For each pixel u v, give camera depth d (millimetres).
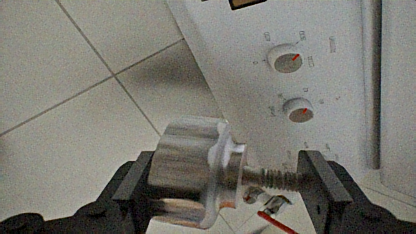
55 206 281
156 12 280
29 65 228
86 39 248
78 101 261
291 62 224
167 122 332
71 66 248
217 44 232
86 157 284
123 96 287
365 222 74
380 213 75
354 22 226
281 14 215
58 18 230
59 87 247
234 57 240
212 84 274
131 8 263
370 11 221
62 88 249
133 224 92
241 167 107
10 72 222
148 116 314
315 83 259
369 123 306
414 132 261
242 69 249
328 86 262
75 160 278
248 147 327
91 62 257
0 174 241
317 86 262
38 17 221
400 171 311
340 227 81
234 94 268
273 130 301
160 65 302
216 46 233
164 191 96
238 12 214
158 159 99
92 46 253
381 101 265
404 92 238
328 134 306
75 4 234
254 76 254
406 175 310
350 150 324
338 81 258
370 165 357
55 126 256
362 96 283
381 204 539
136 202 91
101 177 302
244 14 215
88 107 269
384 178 340
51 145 259
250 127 298
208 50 237
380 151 316
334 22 220
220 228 473
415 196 325
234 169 104
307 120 268
